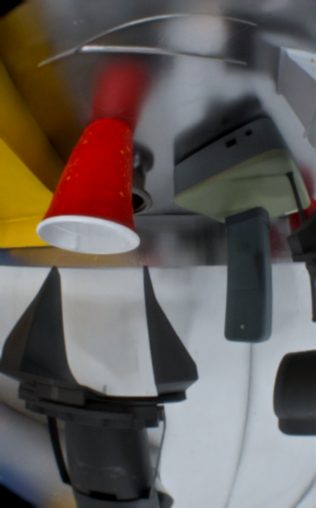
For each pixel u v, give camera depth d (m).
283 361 0.109
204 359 0.306
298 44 0.053
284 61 0.071
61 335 0.118
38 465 0.091
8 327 0.291
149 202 0.227
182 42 0.071
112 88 0.105
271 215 0.250
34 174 0.115
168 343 0.091
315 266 0.090
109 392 0.279
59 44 0.051
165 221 0.343
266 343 0.315
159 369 0.080
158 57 0.083
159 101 0.124
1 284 0.314
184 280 0.339
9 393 0.242
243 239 0.226
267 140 0.127
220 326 0.321
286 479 0.185
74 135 0.147
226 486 0.200
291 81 0.079
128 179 0.136
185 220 0.345
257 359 0.307
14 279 0.320
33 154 0.118
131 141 0.152
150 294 0.112
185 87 0.111
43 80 0.077
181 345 0.090
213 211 0.232
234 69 0.091
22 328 0.080
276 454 0.232
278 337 0.318
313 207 0.248
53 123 0.125
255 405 0.280
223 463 0.233
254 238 0.215
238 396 0.286
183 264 0.325
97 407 0.065
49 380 0.064
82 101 0.111
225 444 0.252
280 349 0.311
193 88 0.112
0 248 0.314
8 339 0.072
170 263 0.325
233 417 0.273
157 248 0.330
